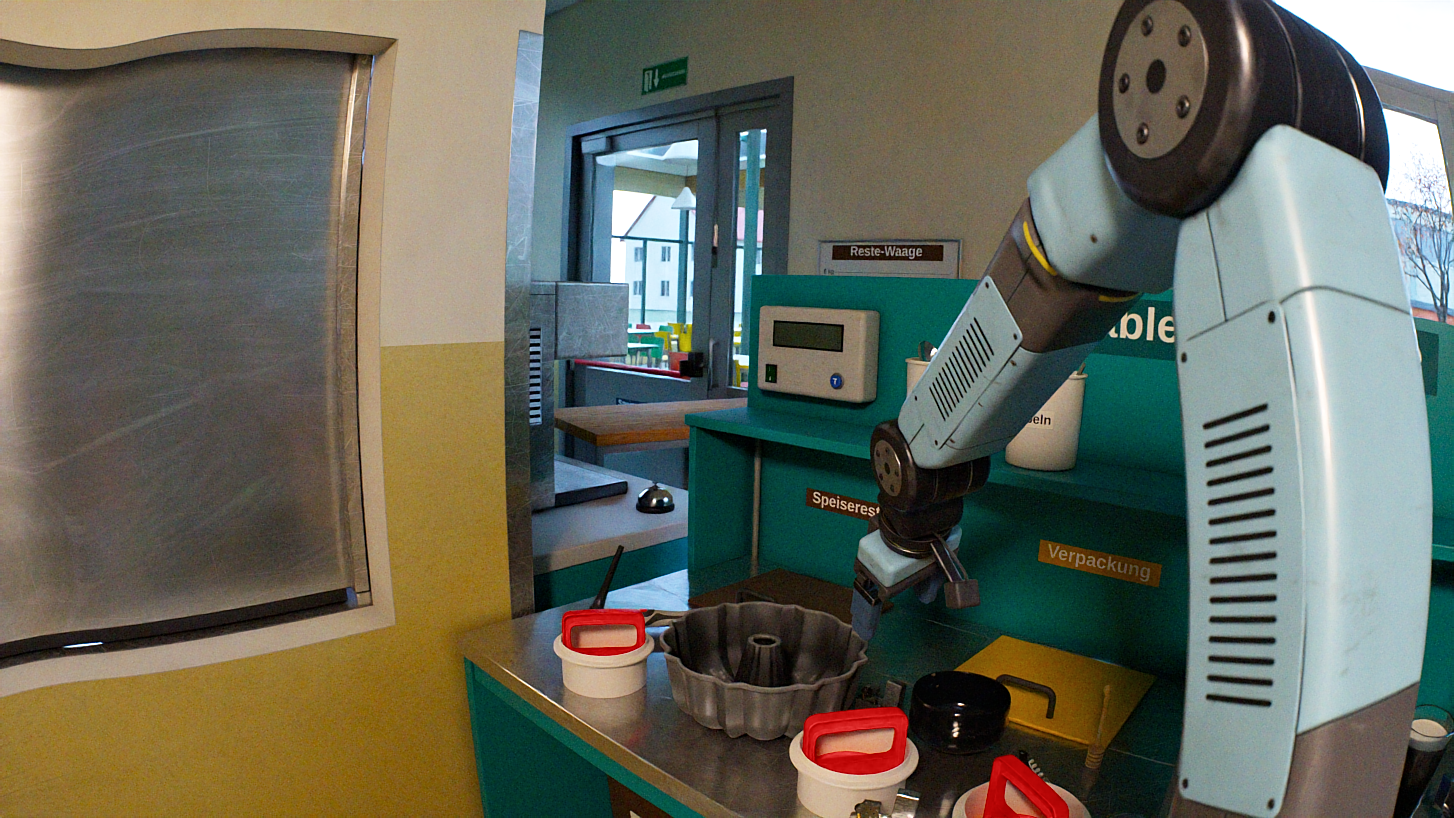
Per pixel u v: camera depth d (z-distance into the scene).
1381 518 0.201
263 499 1.040
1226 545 0.245
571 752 1.321
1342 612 0.192
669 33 3.696
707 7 3.513
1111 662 1.100
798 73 3.195
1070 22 2.400
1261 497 0.229
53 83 0.608
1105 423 1.122
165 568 0.912
